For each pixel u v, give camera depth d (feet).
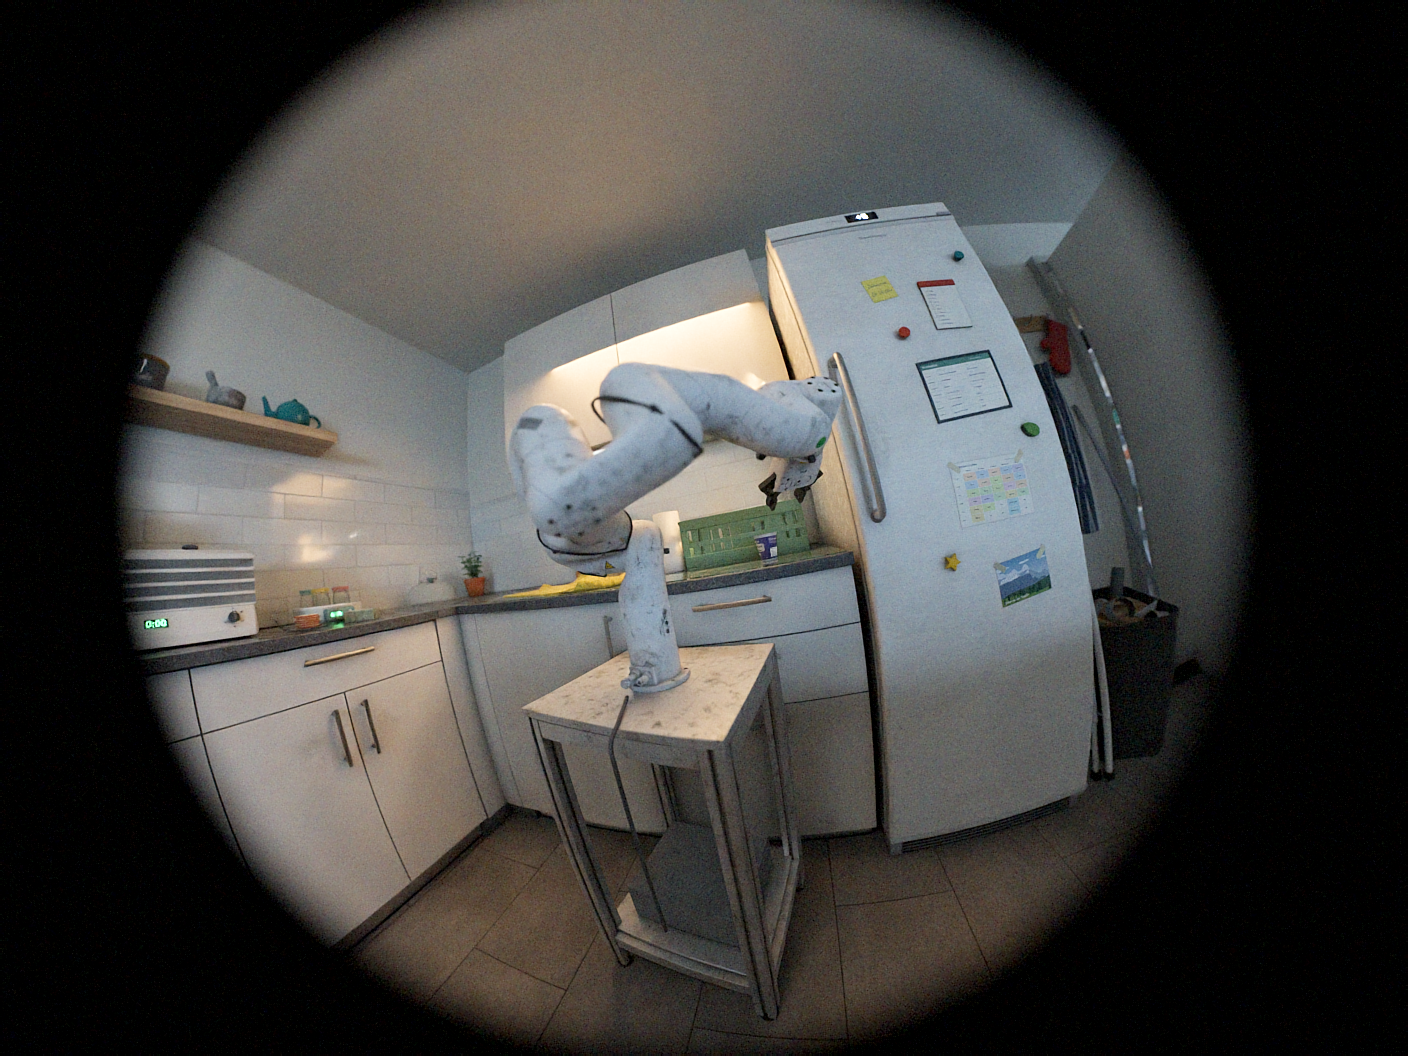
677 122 2.468
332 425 3.410
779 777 1.987
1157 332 1.884
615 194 3.287
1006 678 1.778
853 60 1.748
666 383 1.046
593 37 1.493
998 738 1.728
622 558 1.894
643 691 1.731
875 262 2.283
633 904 1.599
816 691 2.314
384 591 3.857
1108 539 3.020
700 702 1.505
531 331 4.403
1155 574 2.500
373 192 2.186
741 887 1.033
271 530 2.483
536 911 1.760
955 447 2.045
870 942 1.205
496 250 3.649
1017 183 2.827
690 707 1.467
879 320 2.253
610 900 1.466
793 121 2.499
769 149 2.870
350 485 3.610
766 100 2.259
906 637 2.036
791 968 1.169
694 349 3.681
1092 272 2.502
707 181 3.288
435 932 1.359
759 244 4.480
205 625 1.204
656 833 2.735
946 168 2.879
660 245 4.281
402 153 1.950
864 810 2.073
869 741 2.152
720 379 1.237
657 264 4.662
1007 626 1.824
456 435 5.824
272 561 2.441
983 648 1.862
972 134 2.299
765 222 4.043
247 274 2.050
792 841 1.883
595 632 2.835
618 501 1.034
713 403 1.202
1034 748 1.618
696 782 2.475
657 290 3.894
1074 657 1.617
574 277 4.572
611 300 4.100
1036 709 1.665
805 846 2.280
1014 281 3.615
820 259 2.412
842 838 2.253
